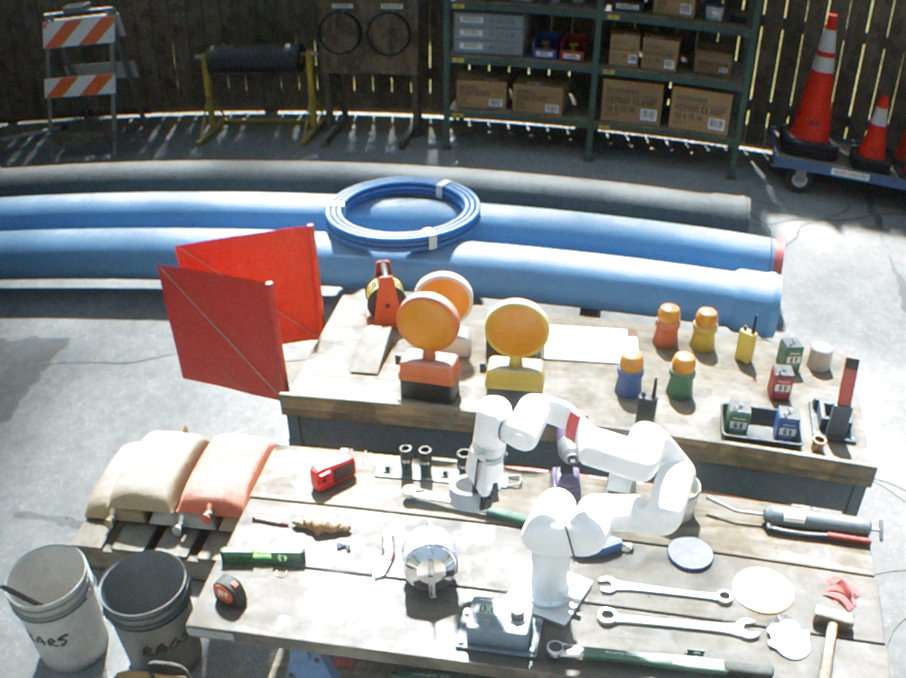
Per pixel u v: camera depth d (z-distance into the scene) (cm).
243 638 247.3
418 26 587.3
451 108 612.3
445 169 526.1
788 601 259.1
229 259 305.5
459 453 279.1
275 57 600.0
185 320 302.5
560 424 219.8
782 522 274.8
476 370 310.1
